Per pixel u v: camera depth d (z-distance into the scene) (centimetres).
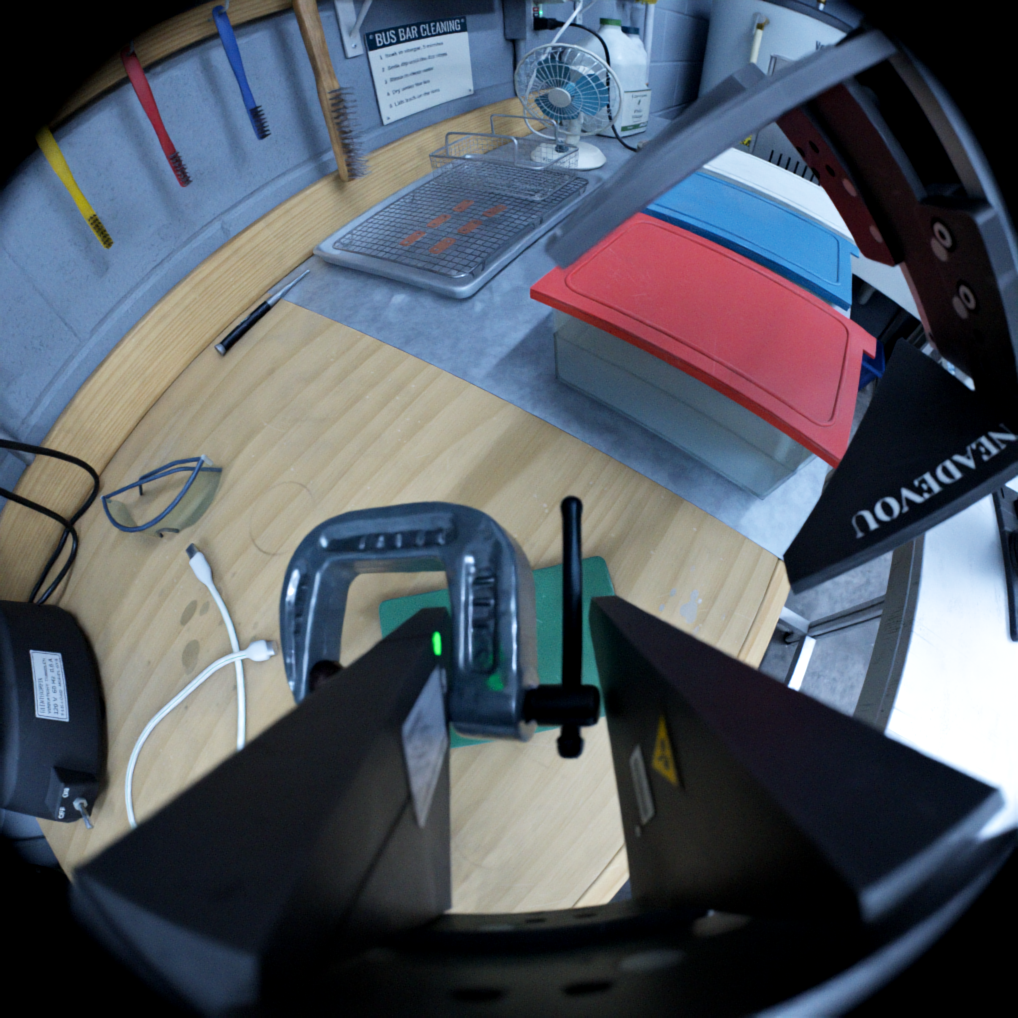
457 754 23.2
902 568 28.3
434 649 8.4
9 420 20.9
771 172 36.9
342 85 31.9
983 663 20.5
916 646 22.5
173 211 27.4
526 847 20.5
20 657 16.1
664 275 25.6
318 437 33.0
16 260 14.5
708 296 24.7
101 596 27.7
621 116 56.0
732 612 25.9
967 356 5.9
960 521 26.3
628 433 31.8
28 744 13.5
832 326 23.8
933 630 22.7
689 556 27.6
